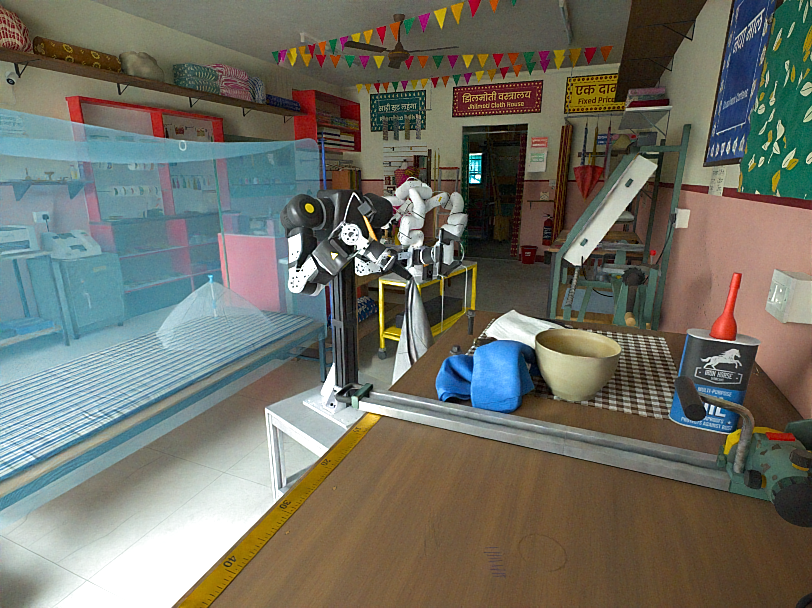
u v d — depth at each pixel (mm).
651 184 3648
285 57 5689
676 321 2045
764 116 941
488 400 854
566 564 506
